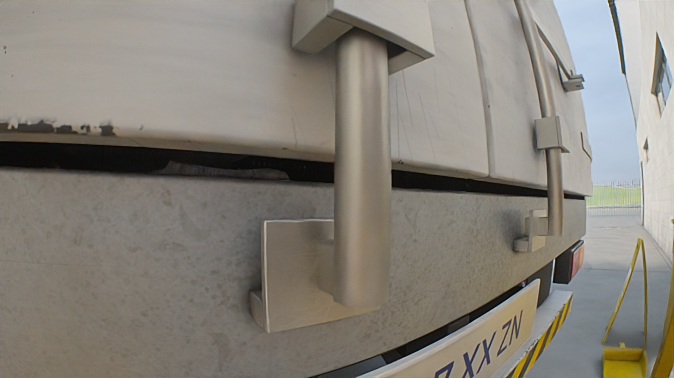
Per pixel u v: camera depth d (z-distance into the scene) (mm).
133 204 116
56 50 69
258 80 124
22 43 57
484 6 281
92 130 83
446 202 246
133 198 116
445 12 220
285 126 131
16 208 77
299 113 136
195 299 130
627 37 3567
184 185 131
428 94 192
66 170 96
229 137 117
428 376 217
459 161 209
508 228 326
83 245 99
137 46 92
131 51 90
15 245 75
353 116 117
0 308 63
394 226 208
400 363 200
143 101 95
